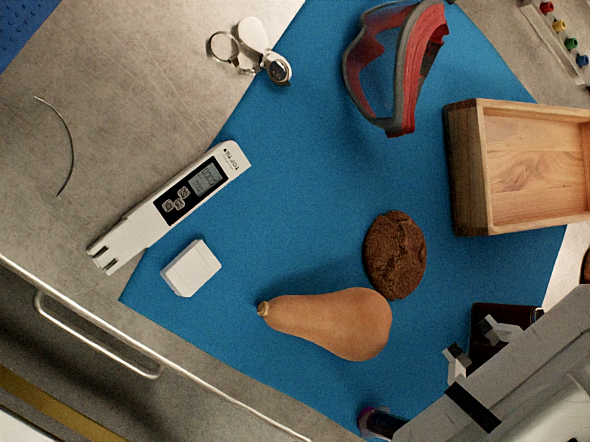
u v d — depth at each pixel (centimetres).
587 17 89.4
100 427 114.0
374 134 64.9
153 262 50.1
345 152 62.5
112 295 48.0
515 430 33.7
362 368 62.4
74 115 46.9
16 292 125.6
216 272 53.5
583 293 45.4
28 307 126.9
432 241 69.3
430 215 69.3
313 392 58.7
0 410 47.9
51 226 45.5
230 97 55.2
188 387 147.9
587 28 91.2
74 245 46.4
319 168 60.5
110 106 48.7
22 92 44.5
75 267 46.4
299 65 59.8
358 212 62.9
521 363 44.8
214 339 53.0
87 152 47.4
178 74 52.4
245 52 56.4
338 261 61.1
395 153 66.6
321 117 61.0
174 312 50.9
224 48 55.1
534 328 46.2
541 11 83.1
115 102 48.9
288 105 58.8
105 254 46.7
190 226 52.2
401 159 67.1
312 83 60.6
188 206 50.8
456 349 50.7
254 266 55.7
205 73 53.9
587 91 92.6
